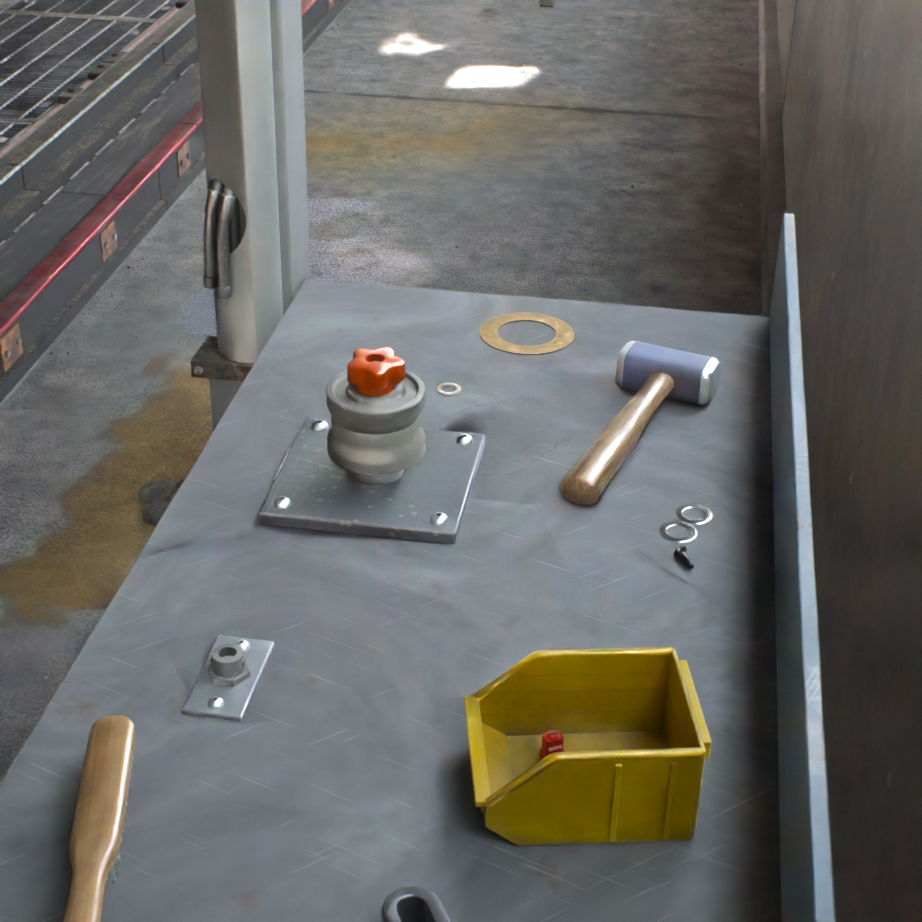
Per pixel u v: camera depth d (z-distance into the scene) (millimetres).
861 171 2352
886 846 1530
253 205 2692
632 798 995
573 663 1066
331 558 1290
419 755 1084
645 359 1526
